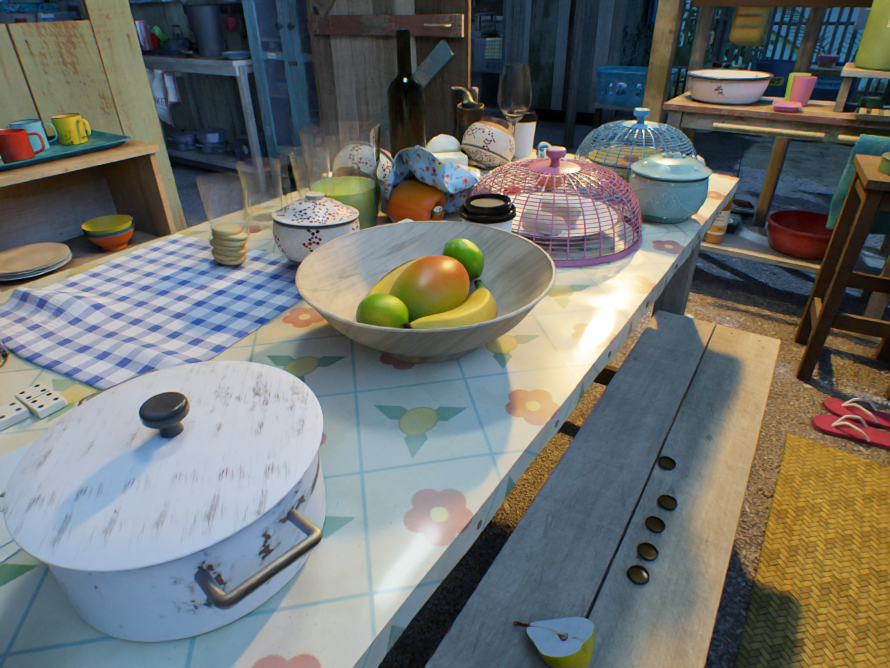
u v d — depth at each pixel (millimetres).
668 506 858
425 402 574
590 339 676
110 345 669
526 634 688
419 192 943
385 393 588
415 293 624
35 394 575
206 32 3633
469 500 462
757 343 1257
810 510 1401
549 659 628
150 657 352
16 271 1704
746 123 2054
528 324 706
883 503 1415
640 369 1176
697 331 1306
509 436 528
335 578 399
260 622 372
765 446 1607
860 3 2025
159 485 348
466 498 463
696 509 853
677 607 715
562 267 854
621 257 878
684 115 2162
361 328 540
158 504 336
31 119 1796
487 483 478
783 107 1956
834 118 1881
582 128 5570
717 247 2300
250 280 828
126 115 2121
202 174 4280
